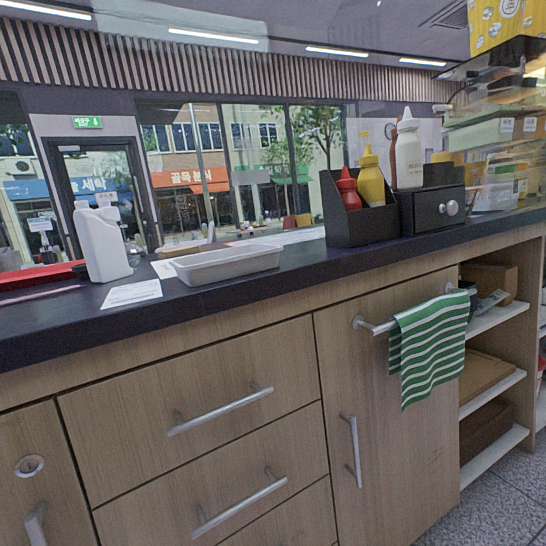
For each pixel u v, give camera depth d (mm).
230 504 545
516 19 839
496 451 1056
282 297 539
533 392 1087
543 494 1006
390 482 754
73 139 3824
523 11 845
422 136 6661
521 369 1099
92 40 3761
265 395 498
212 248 973
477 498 1013
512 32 846
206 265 469
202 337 480
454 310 657
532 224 908
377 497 738
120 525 460
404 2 4034
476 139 913
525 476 1068
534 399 1093
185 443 490
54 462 409
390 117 6168
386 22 4428
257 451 557
